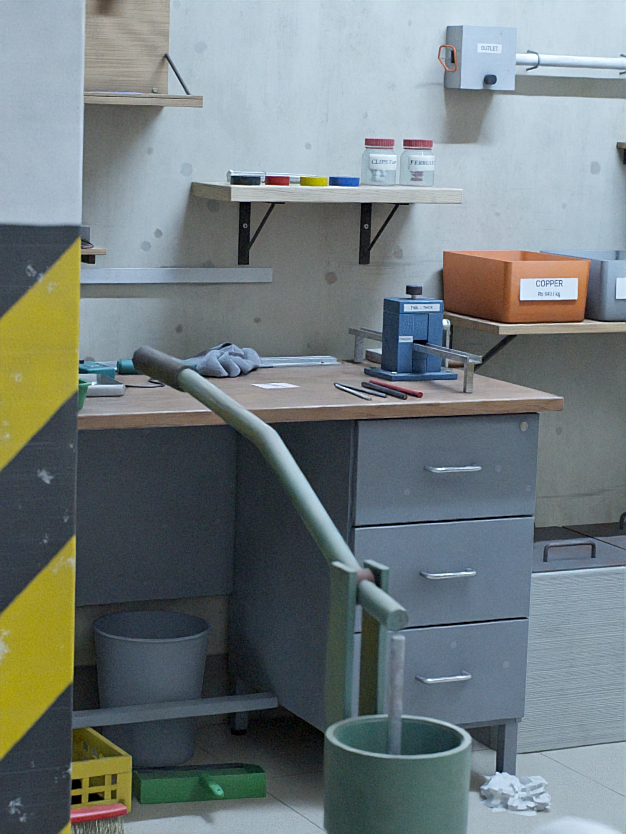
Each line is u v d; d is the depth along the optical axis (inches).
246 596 173.17
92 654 173.78
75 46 82.00
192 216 171.84
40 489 84.08
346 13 175.03
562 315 175.17
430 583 159.23
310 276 177.19
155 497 171.45
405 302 166.39
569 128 185.85
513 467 160.86
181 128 170.30
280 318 176.57
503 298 172.80
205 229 172.50
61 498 84.52
